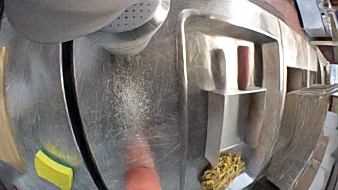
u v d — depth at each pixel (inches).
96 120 6.67
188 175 12.09
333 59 61.60
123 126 7.15
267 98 12.29
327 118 30.27
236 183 13.69
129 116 7.15
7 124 4.39
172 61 7.25
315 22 48.08
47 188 6.31
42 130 5.97
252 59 11.74
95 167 9.02
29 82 5.24
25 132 5.41
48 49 5.41
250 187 13.70
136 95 7.06
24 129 5.37
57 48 5.62
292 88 18.54
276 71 10.72
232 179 12.43
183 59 7.26
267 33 8.93
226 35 10.22
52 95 5.98
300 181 8.73
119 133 7.15
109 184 7.53
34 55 5.09
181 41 7.05
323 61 22.78
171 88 7.51
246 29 8.48
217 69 10.72
